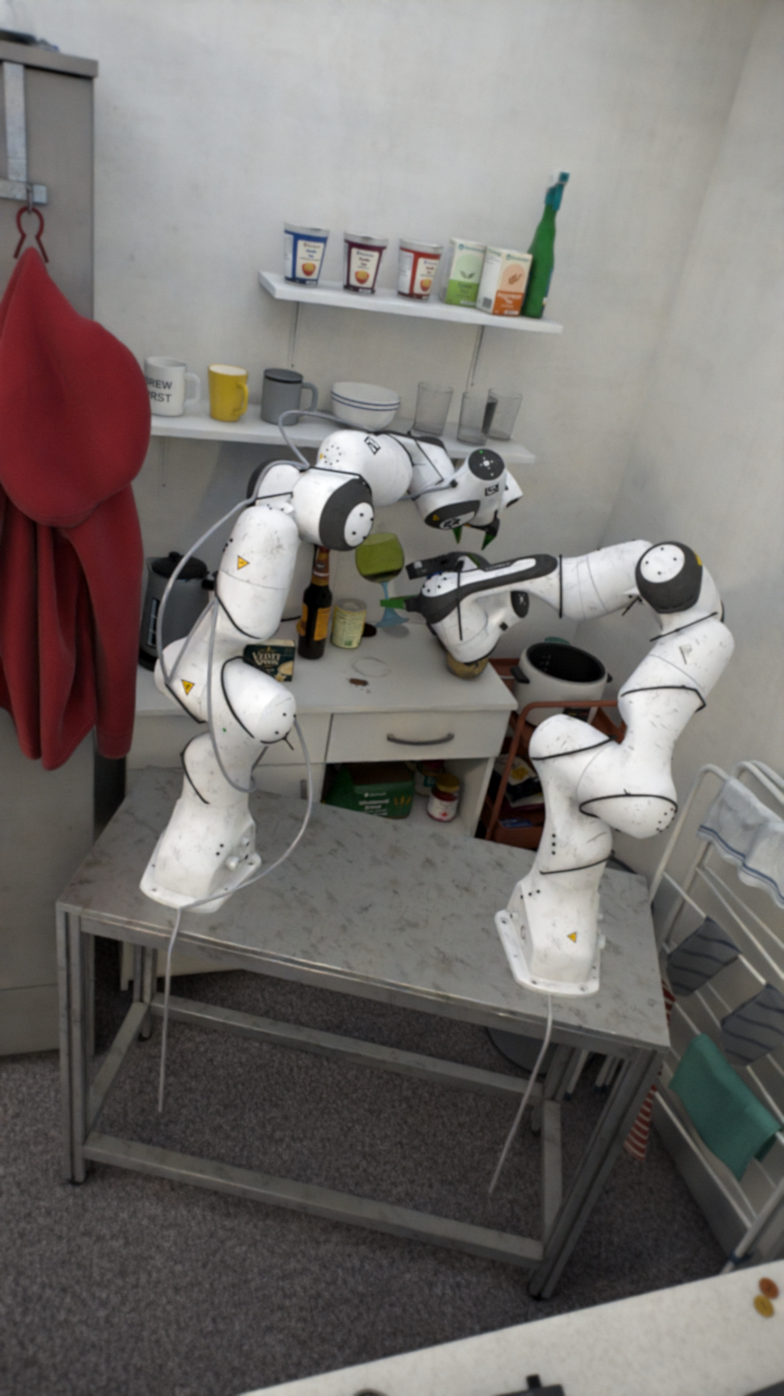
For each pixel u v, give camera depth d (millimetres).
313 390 1891
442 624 1646
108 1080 1933
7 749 1621
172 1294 1733
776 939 1739
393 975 1462
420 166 1841
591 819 1483
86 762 1680
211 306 1874
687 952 1792
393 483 1514
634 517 2298
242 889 1570
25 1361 1606
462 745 2145
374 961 1480
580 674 2351
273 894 1572
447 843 1763
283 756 2021
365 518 1394
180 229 1785
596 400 2218
